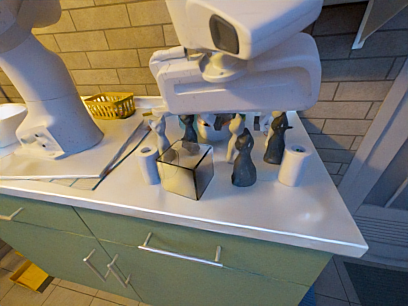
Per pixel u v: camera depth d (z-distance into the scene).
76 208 0.424
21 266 1.036
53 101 0.413
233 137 0.380
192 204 0.319
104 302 0.903
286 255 0.332
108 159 0.436
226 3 0.117
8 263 1.101
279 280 0.394
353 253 0.252
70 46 0.702
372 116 0.596
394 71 0.518
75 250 0.607
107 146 0.489
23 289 0.978
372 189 0.772
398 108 0.574
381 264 0.961
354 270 0.942
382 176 0.728
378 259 0.979
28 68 0.367
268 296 0.455
